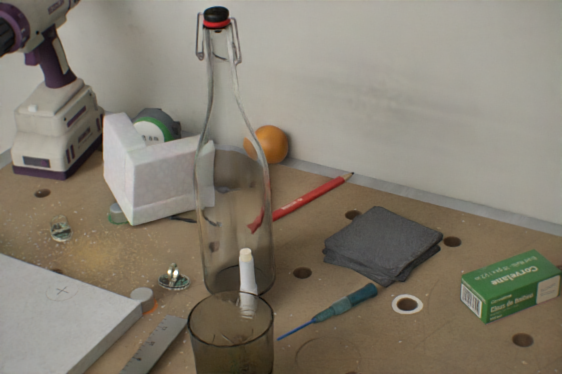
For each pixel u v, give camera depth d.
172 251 1.206
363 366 1.024
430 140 1.257
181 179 1.225
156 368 1.036
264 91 1.352
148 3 1.380
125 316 1.080
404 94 1.244
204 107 1.420
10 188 1.343
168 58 1.410
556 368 1.009
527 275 1.080
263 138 1.336
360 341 1.056
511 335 1.053
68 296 1.113
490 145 1.218
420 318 1.082
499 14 1.131
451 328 1.066
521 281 1.072
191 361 1.043
